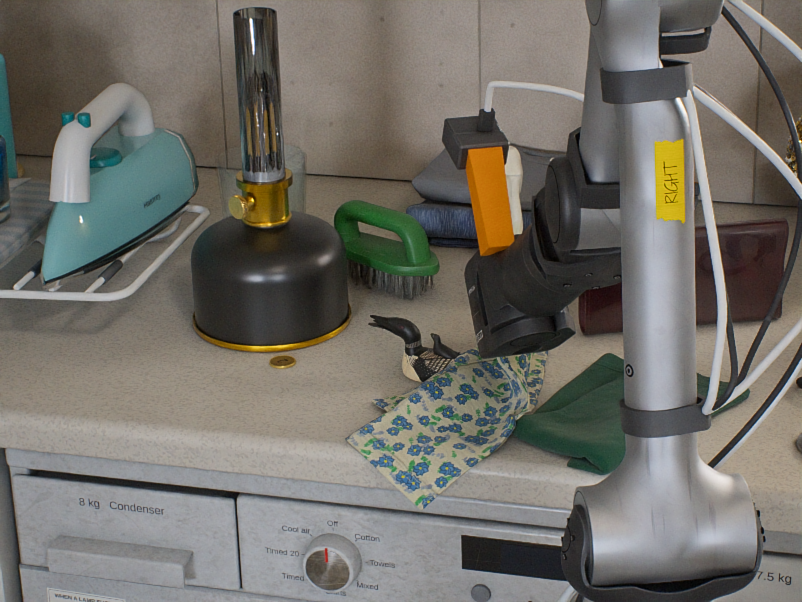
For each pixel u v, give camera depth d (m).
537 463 1.585
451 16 2.120
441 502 1.651
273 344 1.794
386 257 1.901
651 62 1.152
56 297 1.758
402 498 1.659
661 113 1.160
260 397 1.710
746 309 1.818
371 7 2.140
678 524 1.208
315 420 1.666
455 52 2.135
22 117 2.309
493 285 1.525
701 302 1.809
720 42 2.053
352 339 1.818
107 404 1.705
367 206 1.917
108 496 1.737
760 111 2.071
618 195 1.304
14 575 1.818
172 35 2.217
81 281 1.965
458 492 1.602
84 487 1.740
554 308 1.494
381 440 1.618
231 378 1.747
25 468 1.760
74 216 1.772
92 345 1.821
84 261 1.781
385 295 1.912
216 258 1.786
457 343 1.804
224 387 1.730
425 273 1.881
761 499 1.534
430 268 1.880
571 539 1.226
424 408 1.645
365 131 2.200
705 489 1.218
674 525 1.208
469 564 1.664
